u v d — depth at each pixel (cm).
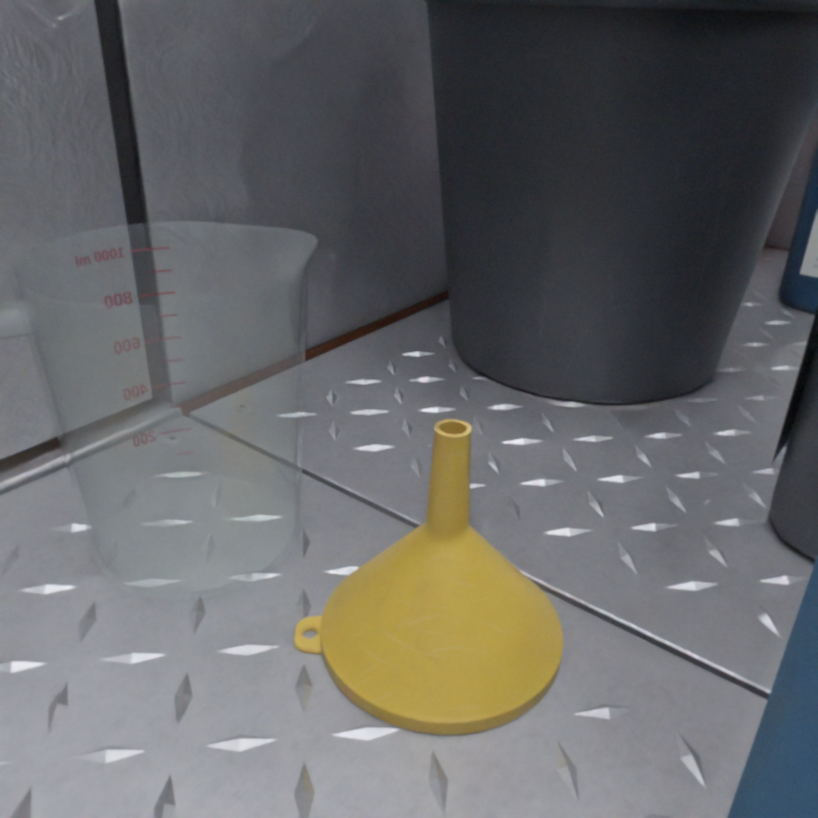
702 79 39.4
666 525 39.3
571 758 27.0
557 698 29.4
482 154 46.0
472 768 26.6
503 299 49.8
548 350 49.7
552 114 41.9
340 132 53.7
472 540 29.2
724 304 49.3
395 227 61.9
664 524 39.3
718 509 40.8
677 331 48.4
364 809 25.1
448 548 28.7
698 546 37.9
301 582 34.9
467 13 42.8
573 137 42.0
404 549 29.7
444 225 54.3
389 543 37.6
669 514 40.3
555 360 49.9
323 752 27.0
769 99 41.1
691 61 38.9
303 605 33.3
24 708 28.4
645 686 30.0
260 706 28.7
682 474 43.7
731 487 42.7
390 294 64.1
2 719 27.9
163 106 42.3
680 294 46.7
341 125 53.6
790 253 68.3
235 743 27.1
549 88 41.2
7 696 28.8
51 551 36.4
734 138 41.6
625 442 46.9
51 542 37.0
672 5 37.3
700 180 42.6
